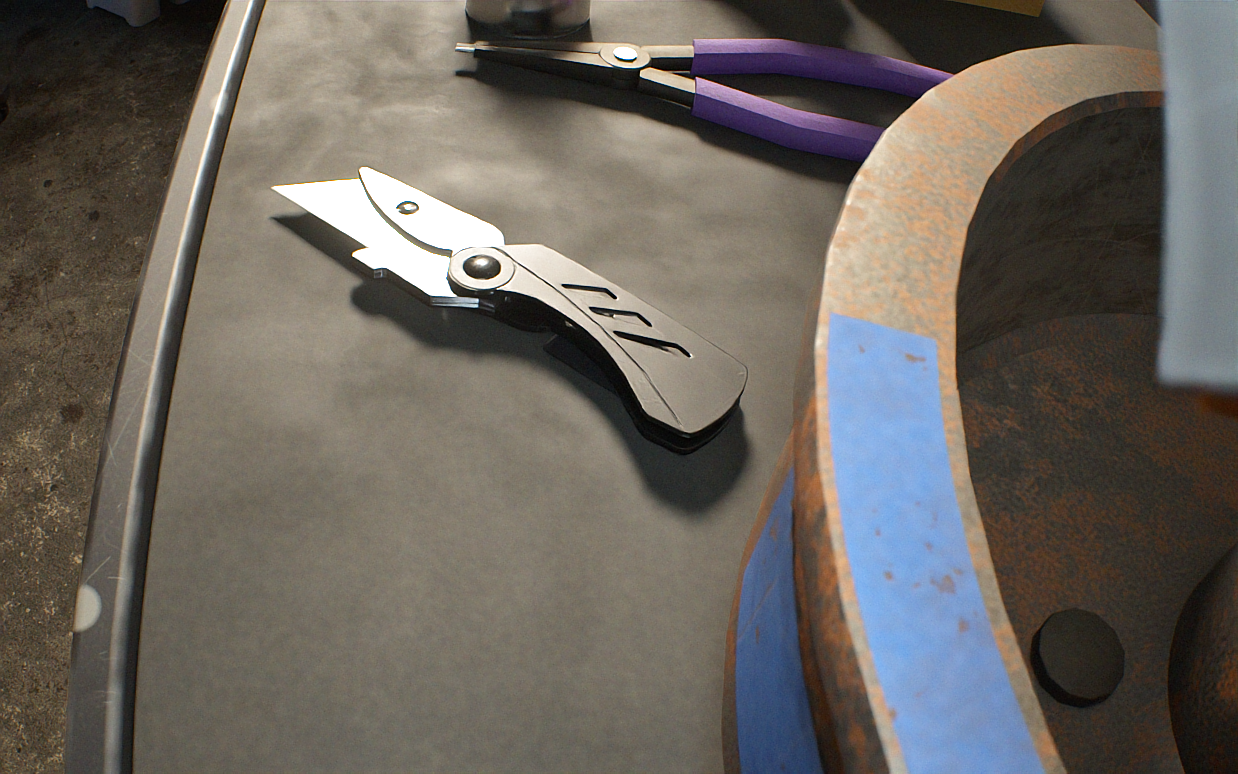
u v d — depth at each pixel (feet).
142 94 6.059
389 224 0.821
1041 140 0.479
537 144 0.944
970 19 1.283
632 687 0.609
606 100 1.008
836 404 0.325
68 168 5.504
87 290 4.894
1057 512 0.583
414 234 0.811
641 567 0.666
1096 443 0.625
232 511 0.648
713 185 0.939
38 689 3.500
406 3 1.095
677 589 0.658
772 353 0.808
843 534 0.293
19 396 4.393
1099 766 0.474
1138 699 0.501
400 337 0.766
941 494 0.307
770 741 0.377
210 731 0.548
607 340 0.750
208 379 0.715
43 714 3.439
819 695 0.332
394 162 0.901
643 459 0.723
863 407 0.326
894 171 0.417
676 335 0.764
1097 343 0.690
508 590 0.641
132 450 0.634
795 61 1.069
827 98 1.073
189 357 0.725
